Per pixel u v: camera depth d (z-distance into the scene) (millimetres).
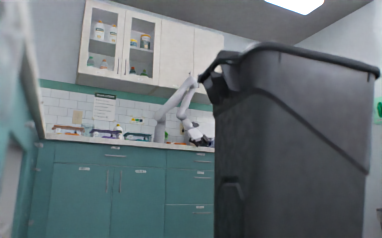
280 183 1094
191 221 2200
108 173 1975
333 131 1170
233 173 1293
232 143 1339
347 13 3019
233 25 3299
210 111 3154
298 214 1093
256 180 1109
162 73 2642
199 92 2769
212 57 2909
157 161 2176
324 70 1203
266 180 1091
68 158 1922
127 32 2572
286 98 1139
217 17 3150
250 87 1190
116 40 2515
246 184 1160
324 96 1184
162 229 2096
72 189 1898
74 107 2570
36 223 1778
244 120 1240
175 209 2165
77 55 2672
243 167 1202
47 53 2565
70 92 2580
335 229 1122
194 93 2790
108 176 2008
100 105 2667
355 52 2919
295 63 1173
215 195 1482
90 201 1930
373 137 2658
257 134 1139
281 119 1135
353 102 1215
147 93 2830
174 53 2734
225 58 1264
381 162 2568
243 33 3465
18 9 459
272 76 1143
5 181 1163
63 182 1883
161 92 2787
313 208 1112
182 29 2821
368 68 1243
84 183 1935
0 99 555
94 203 1938
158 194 2132
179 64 2734
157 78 2612
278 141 1118
